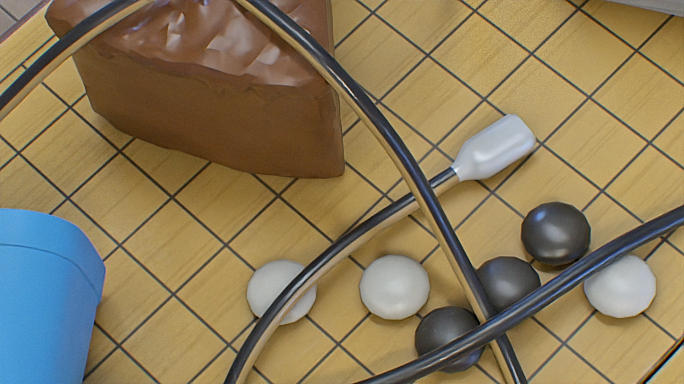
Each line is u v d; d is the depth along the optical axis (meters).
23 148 0.538
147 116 0.514
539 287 0.489
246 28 0.472
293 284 0.495
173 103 0.498
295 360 0.500
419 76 0.537
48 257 0.459
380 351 0.499
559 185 0.517
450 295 0.504
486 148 0.512
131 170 0.532
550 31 0.541
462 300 0.503
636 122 0.524
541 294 0.486
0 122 0.499
